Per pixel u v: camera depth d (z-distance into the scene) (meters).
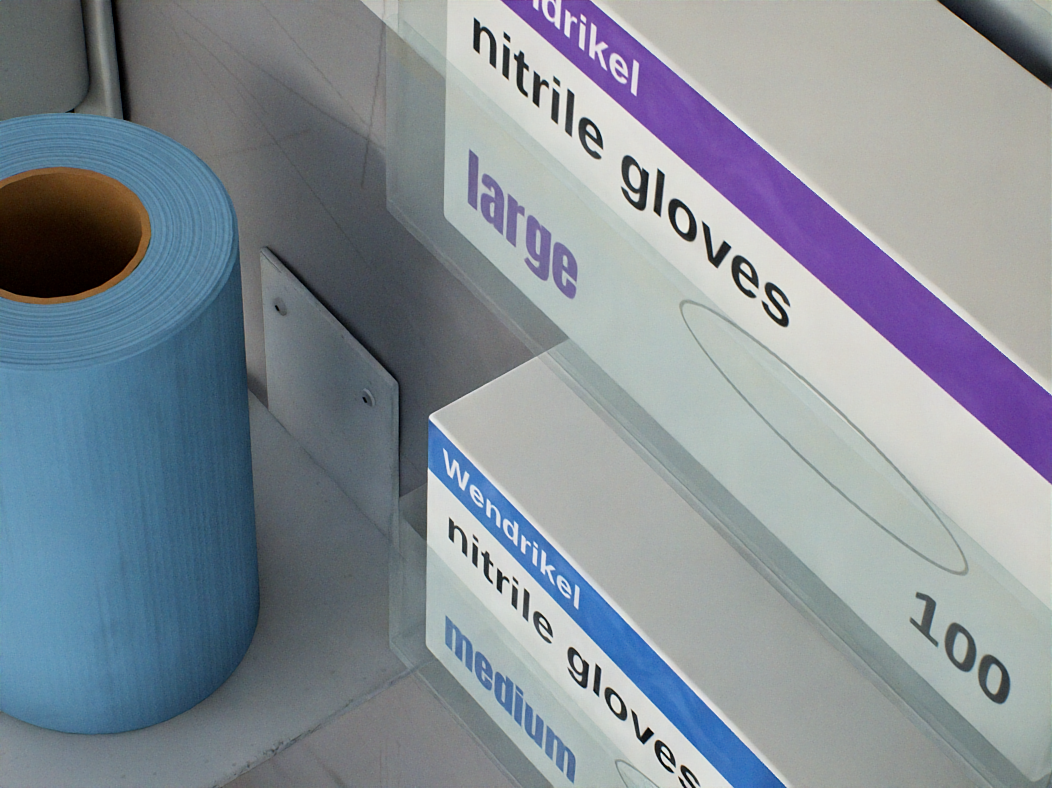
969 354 0.591
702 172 0.646
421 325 1.009
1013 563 0.613
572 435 0.837
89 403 0.906
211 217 0.938
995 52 0.643
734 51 0.641
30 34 1.093
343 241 1.032
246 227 1.104
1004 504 0.606
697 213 0.656
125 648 1.008
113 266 0.979
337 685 1.066
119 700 1.031
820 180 0.613
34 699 1.033
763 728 0.768
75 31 1.109
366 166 0.986
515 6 0.683
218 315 0.924
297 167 1.036
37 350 0.895
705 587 0.800
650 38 0.643
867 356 0.624
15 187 0.949
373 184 0.988
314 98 0.996
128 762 1.039
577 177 0.696
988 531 0.616
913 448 0.626
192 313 0.909
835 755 0.763
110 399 0.907
